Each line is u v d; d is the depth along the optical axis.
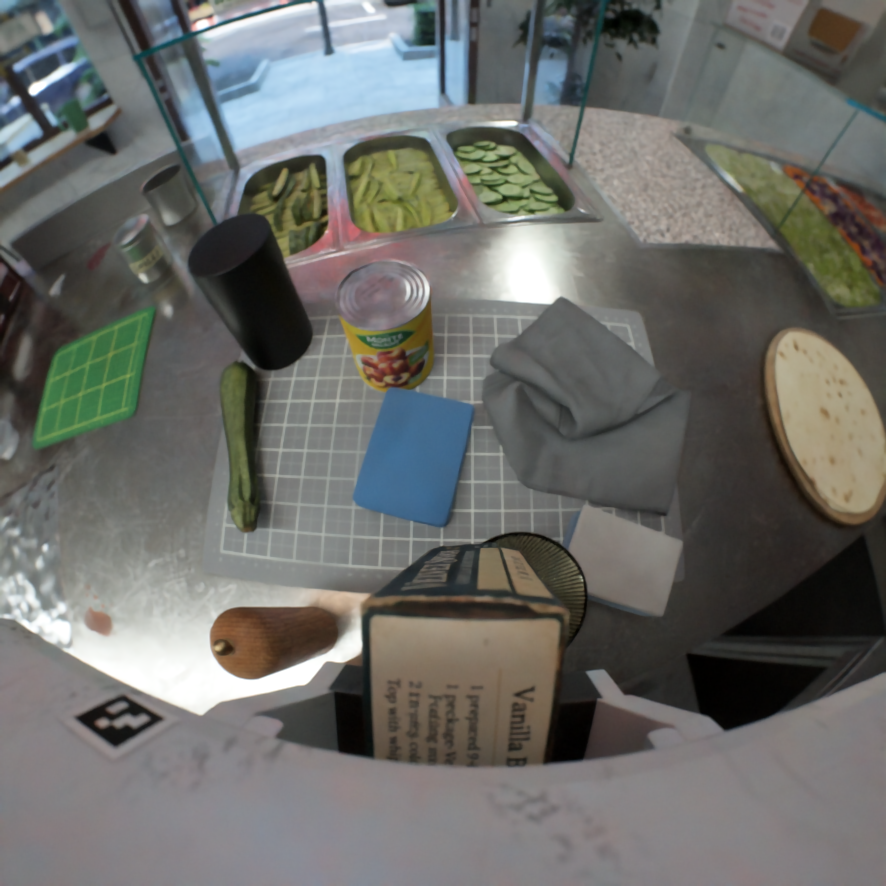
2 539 0.319
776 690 0.952
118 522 0.341
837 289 0.467
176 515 0.347
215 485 0.357
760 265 0.491
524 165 0.598
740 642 0.656
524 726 0.055
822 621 1.030
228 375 0.358
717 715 0.949
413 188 0.557
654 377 0.379
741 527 0.339
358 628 0.314
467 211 0.499
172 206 0.496
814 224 0.552
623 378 0.384
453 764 0.054
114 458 0.369
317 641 0.256
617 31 1.103
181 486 0.359
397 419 0.362
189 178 0.549
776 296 0.466
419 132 0.601
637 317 0.431
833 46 0.309
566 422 0.366
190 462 0.368
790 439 0.356
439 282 0.449
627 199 0.529
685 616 0.309
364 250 0.472
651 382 0.378
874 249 0.577
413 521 0.347
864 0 0.236
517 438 0.358
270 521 0.345
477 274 0.454
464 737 0.055
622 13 0.973
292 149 0.599
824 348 0.410
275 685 0.290
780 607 1.079
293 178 0.588
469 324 0.423
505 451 0.361
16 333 0.464
